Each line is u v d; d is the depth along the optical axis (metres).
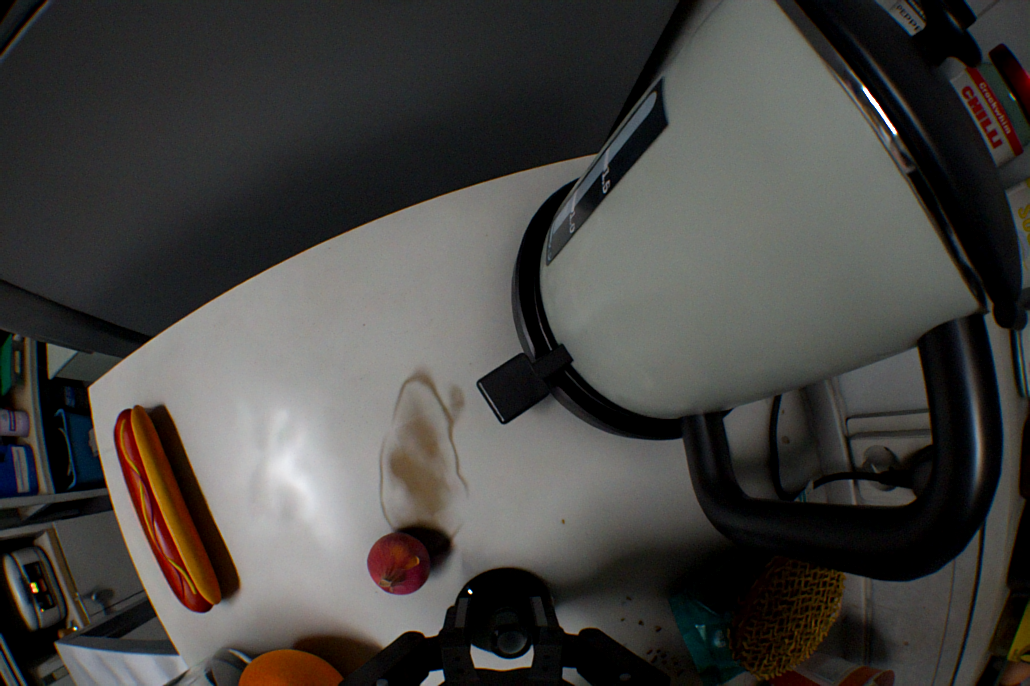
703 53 0.070
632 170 0.110
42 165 0.063
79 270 0.143
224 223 0.224
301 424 0.212
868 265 0.057
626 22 0.198
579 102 0.284
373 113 0.210
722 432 0.180
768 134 0.060
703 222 0.089
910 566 0.057
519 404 0.192
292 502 0.204
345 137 0.219
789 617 0.185
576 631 0.217
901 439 0.172
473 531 0.219
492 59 0.205
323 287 0.225
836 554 0.086
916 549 0.056
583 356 0.187
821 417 0.253
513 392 0.193
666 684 0.111
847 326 0.074
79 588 0.446
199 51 0.095
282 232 0.279
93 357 0.695
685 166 0.086
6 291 0.084
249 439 0.204
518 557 0.220
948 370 0.053
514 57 0.209
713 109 0.071
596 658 0.152
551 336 0.211
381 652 0.135
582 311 0.167
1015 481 0.090
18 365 0.454
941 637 0.126
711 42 0.066
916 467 0.150
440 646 0.148
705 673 0.218
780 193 0.065
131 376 0.191
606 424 0.216
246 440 0.204
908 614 0.171
